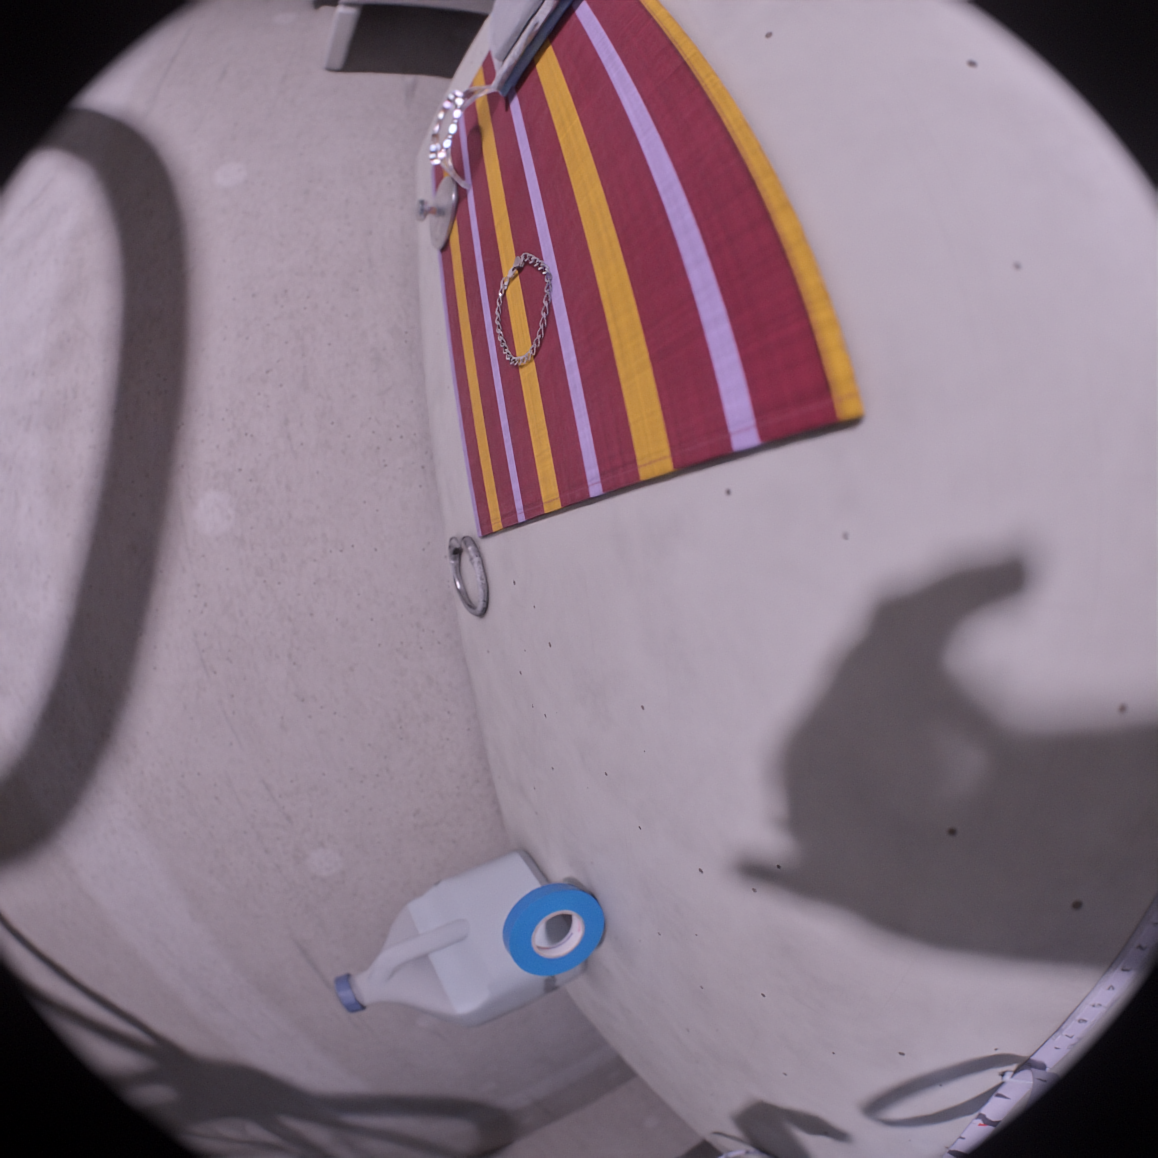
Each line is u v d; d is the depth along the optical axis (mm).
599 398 174
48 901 168
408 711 448
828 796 118
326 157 316
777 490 119
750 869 151
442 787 473
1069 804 52
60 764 222
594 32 105
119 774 267
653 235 127
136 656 286
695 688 165
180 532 309
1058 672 58
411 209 387
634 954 263
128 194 192
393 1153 388
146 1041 187
